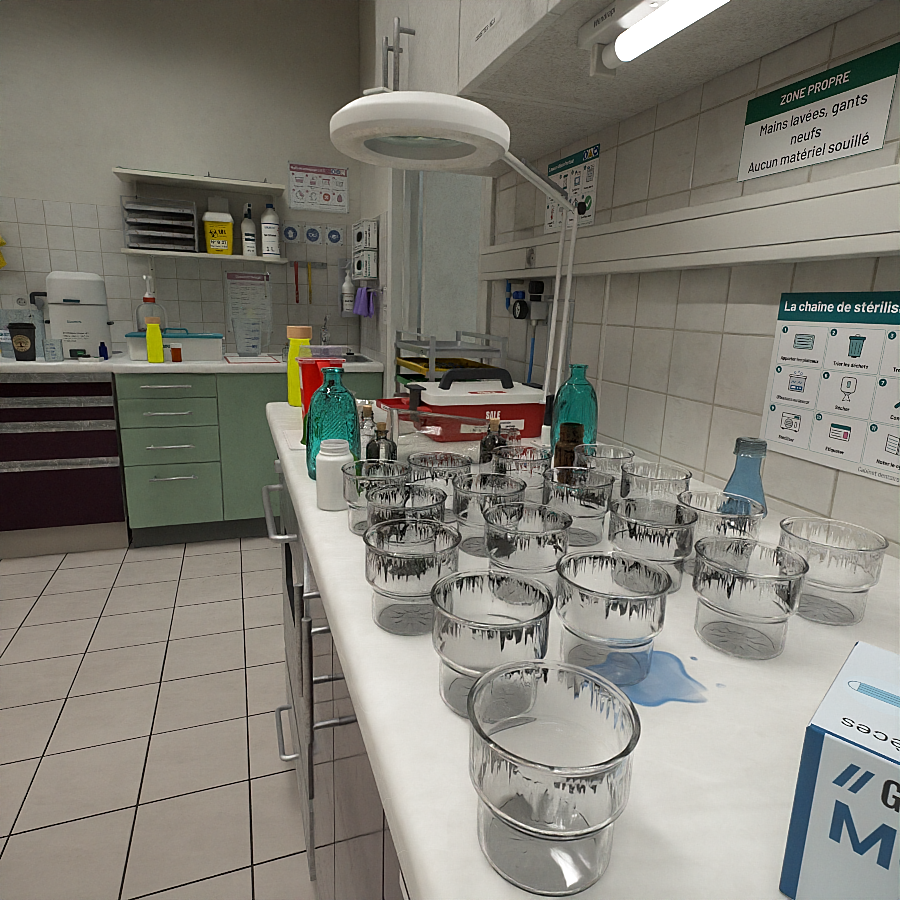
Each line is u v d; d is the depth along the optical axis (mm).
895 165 625
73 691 1831
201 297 3181
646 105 1030
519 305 1358
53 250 2926
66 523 2717
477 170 1558
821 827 270
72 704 1774
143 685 1866
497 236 1657
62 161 2868
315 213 3281
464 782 345
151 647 2065
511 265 1469
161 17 2873
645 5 649
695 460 980
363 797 611
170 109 2962
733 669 463
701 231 878
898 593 601
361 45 3126
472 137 646
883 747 257
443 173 2651
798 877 280
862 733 265
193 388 2733
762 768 364
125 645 2074
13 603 2332
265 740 1649
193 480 2822
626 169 1114
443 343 1657
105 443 2697
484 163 755
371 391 3009
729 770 361
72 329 2669
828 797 266
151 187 3006
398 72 1176
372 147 742
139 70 2889
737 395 893
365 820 606
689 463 994
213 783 1501
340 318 3441
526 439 1234
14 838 1345
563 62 860
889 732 266
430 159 780
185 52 2932
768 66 820
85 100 2846
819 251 706
